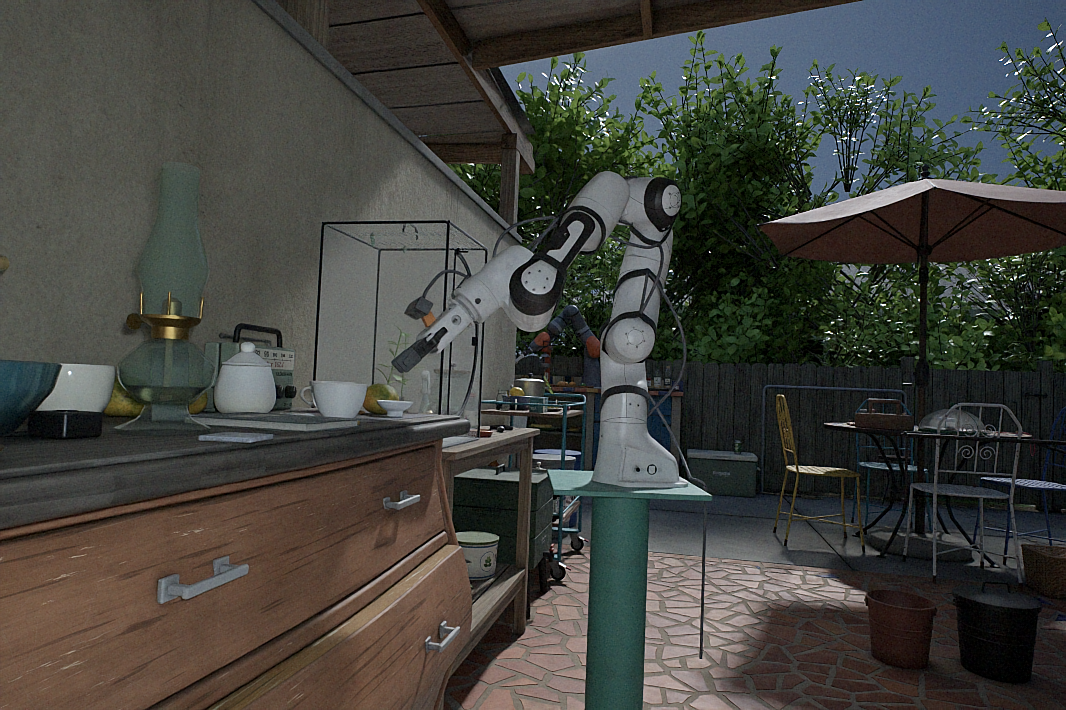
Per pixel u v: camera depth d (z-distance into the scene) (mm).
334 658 887
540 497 2776
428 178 2653
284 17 1664
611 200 1474
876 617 2409
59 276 1100
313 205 1842
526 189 9291
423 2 2690
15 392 685
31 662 555
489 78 3560
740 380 6509
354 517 1075
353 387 1209
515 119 4118
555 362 6894
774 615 2853
